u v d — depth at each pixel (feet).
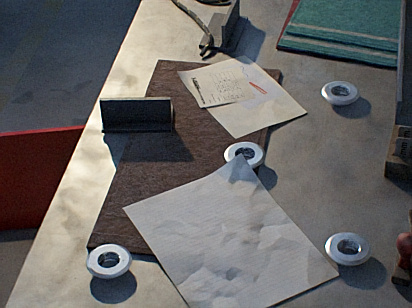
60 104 10.432
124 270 4.431
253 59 5.825
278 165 5.060
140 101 5.197
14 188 8.556
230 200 4.830
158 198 4.856
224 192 4.877
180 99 5.500
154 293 4.393
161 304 4.340
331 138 5.221
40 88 10.672
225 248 4.570
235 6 5.995
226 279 4.435
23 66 11.012
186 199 4.844
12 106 10.428
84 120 10.202
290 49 5.866
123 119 5.281
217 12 6.252
